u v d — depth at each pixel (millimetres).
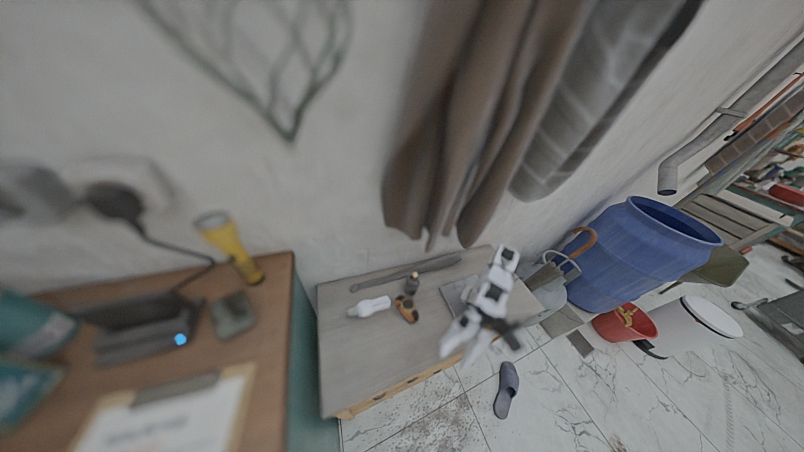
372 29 254
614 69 327
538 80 292
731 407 1128
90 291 318
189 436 226
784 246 2904
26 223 219
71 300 304
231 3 190
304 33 234
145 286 340
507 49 215
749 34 556
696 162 1259
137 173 234
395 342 501
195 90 231
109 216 229
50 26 167
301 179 355
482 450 834
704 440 987
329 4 225
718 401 1142
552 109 372
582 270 1036
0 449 196
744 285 2084
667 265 792
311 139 317
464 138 262
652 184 1211
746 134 1153
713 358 1353
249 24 213
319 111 295
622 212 903
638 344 1325
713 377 1249
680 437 981
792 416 1144
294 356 384
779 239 2942
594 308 1065
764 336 1587
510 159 368
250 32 217
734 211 1732
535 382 1061
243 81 229
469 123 252
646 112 631
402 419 865
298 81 262
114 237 301
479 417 914
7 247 257
